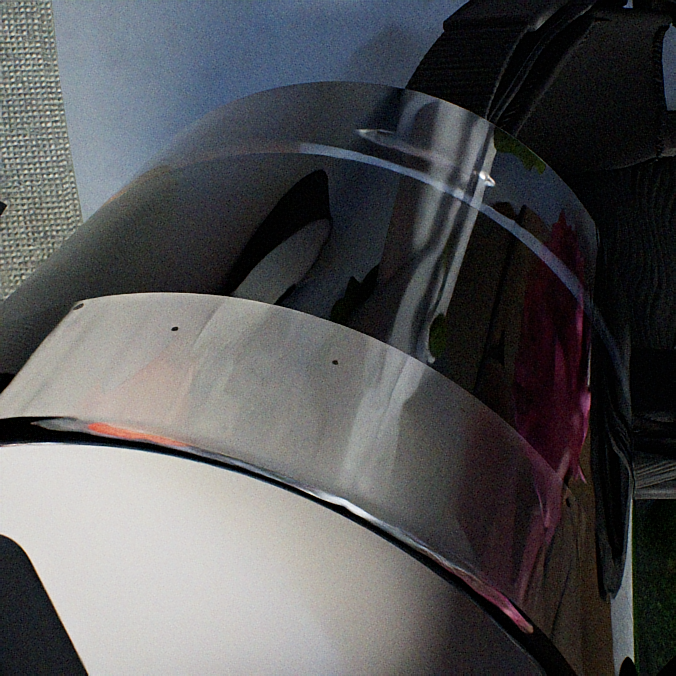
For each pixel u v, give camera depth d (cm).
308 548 13.7
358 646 14.2
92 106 35.3
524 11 31.5
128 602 14.5
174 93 36.0
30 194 31.1
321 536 13.6
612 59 33.6
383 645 14.1
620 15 31.5
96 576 14.5
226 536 13.9
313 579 13.9
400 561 13.6
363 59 37.8
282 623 14.2
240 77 36.6
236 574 14.1
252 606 14.2
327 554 13.7
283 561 13.9
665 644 34.5
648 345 35.9
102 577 14.4
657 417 31.7
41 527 14.3
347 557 13.7
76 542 14.3
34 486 14.1
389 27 38.2
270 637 14.4
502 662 13.9
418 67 32.4
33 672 6.1
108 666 15.0
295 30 37.3
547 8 31.2
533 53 31.1
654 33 32.7
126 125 35.5
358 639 14.1
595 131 34.7
